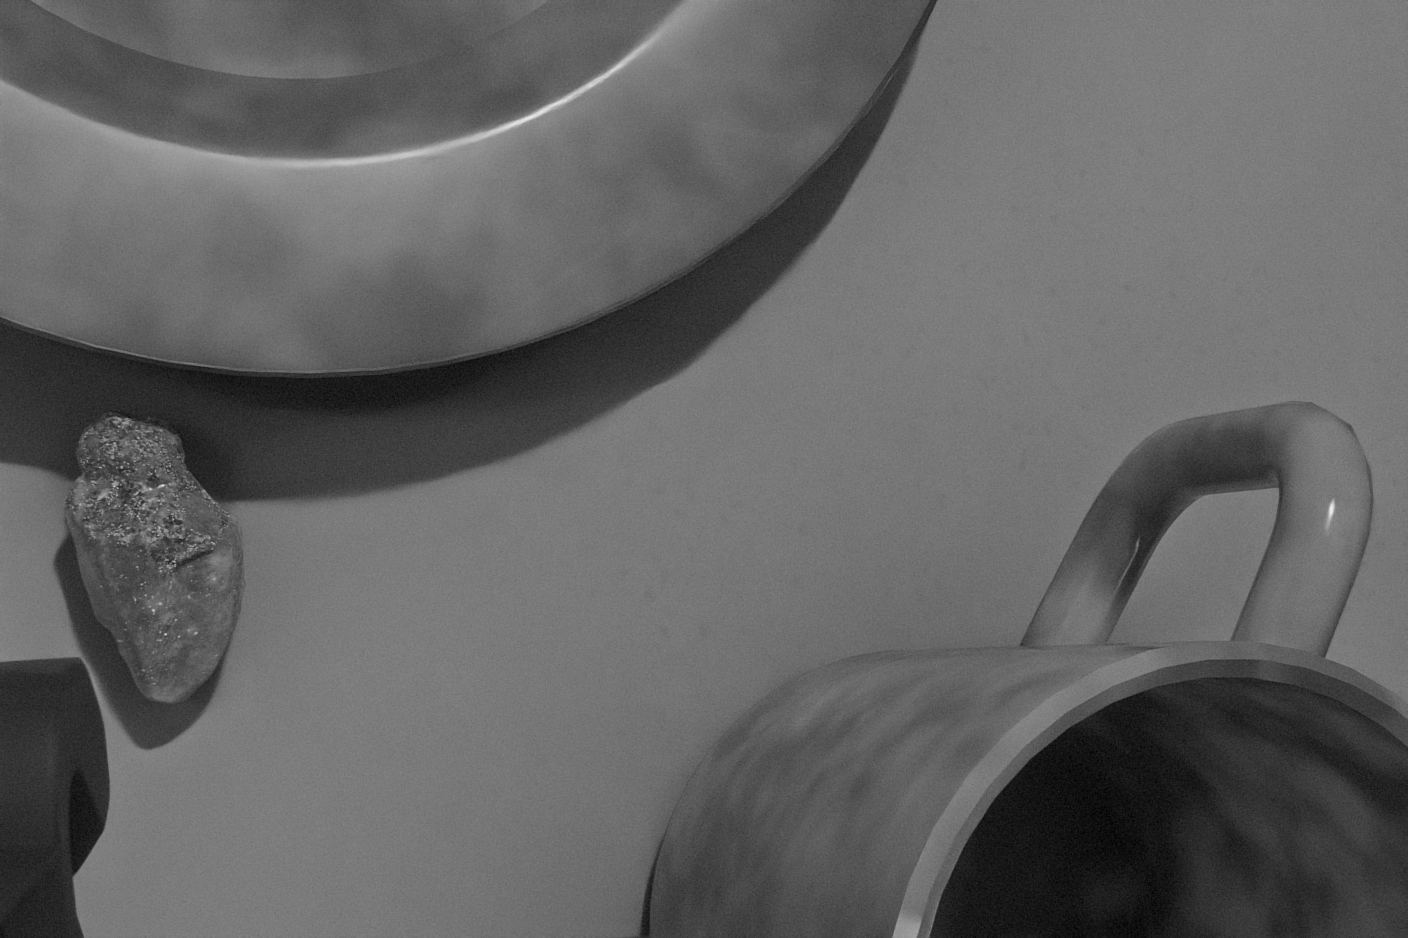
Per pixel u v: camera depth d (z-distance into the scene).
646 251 0.322
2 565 0.312
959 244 0.356
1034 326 0.359
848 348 0.350
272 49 0.320
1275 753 0.295
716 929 0.302
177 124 0.308
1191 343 0.367
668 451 0.340
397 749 0.327
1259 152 0.372
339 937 0.323
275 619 0.322
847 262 0.350
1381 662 0.375
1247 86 0.372
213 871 0.318
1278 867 0.312
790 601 0.345
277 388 0.324
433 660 0.329
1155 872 0.344
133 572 0.303
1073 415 0.360
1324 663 0.262
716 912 0.303
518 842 0.331
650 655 0.338
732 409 0.344
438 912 0.327
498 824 0.330
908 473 0.352
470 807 0.329
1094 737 0.338
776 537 0.345
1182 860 0.335
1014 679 0.269
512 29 0.330
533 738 0.332
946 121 0.356
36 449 0.314
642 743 0.337
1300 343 0.373
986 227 0.357
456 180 0.317
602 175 0.322
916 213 0.354
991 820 0.347
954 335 0.355
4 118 0.299
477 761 0.330
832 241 0.349
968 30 0.358
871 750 0.280
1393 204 0.379
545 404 0.335
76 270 0.300
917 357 0.353
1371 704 0.263
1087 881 0.351
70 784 0.144
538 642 0.333
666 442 0.340
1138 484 0.323
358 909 0.324
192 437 0.320
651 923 0.331
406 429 0.329
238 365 0.304
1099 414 0.362
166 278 0.303
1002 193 0.358
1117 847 0.353
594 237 0.321
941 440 0.353
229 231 0.307
